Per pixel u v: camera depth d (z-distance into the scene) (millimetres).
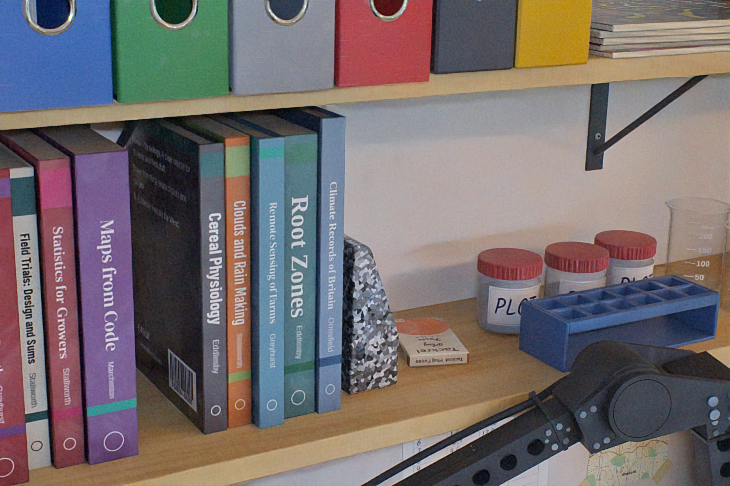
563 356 1139
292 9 889
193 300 981
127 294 919
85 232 889
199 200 942
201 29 795
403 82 885
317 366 1032
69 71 758
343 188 994
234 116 1026
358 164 1227
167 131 983
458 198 1302
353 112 1208
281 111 1029
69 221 887
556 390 1064
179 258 996
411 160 1259
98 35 761
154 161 1019
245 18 808
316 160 979
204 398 989
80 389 927
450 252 1316
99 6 757
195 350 991
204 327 971
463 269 1331
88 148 891
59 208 880
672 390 1030
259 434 1002
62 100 761
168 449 972
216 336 979
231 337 988
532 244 1372
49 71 752
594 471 1522
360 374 1079
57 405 921
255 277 978
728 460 1098
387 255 1275
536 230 1370
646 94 1400
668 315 1291
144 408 1046
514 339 1225
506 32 951
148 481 923
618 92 1378
